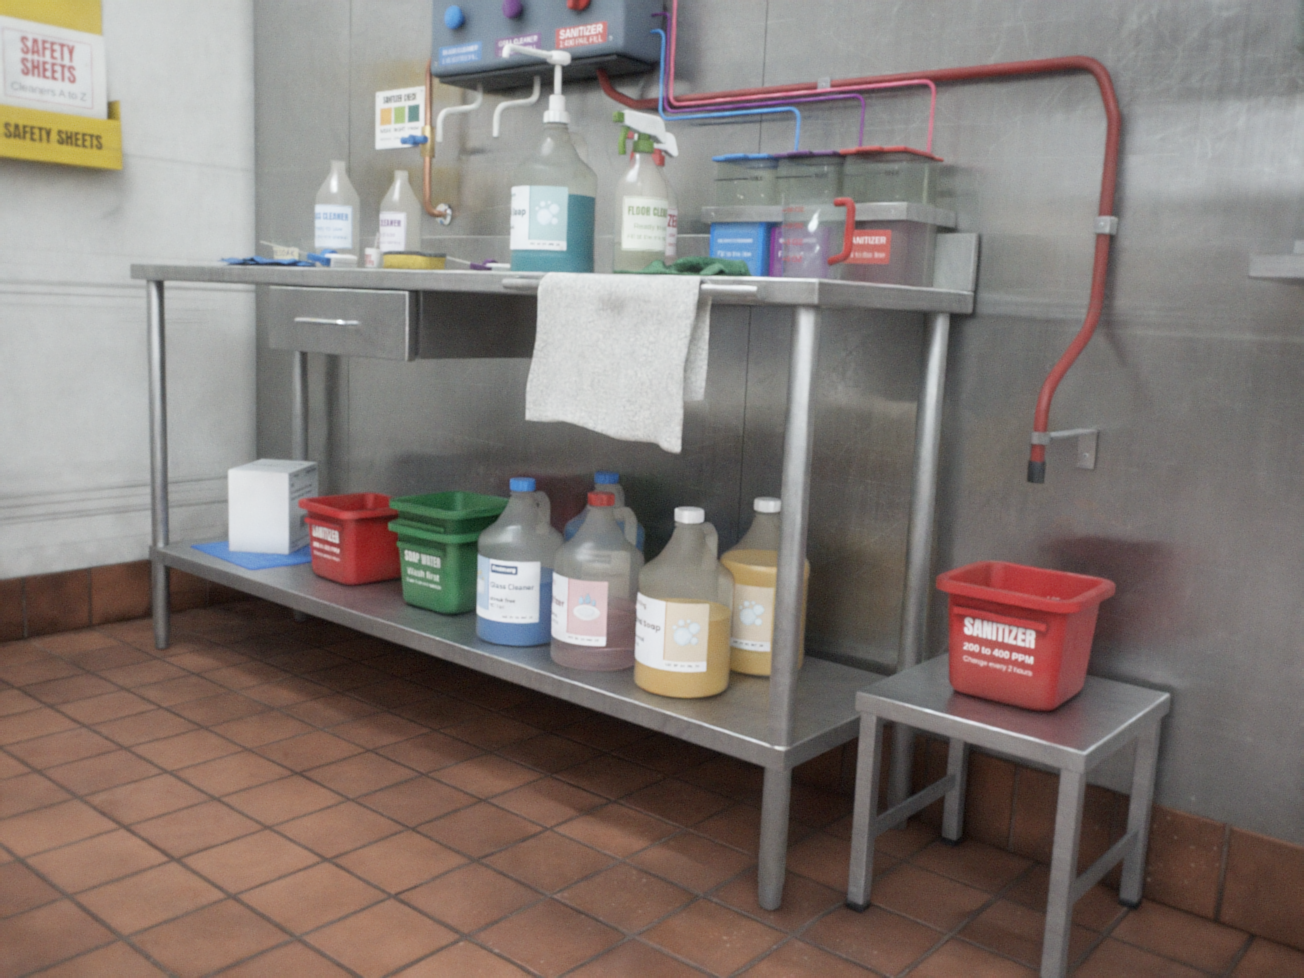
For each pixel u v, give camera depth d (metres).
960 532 1.956
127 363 2.982
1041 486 1.861
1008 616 1.615
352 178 2.909
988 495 1.919
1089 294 1.787
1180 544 1.735
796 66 2.079
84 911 1.638
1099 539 1.810
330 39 2.916
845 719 1.805
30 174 2.750
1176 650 1.752
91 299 2.894
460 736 2.354
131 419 3.009
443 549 2.259
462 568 2.274
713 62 2.190
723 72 2.178
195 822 1.925
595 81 2.378
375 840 1.890
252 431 3.275
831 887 1.801
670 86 2.202
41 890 1.690
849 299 1.608
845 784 2.137
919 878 1.842
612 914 1.693
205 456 3.177
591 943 1.613
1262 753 1.688
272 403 3.219
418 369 2.811
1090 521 1.817
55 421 2.866
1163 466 1.741
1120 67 1.730
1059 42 1.783
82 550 2.957
